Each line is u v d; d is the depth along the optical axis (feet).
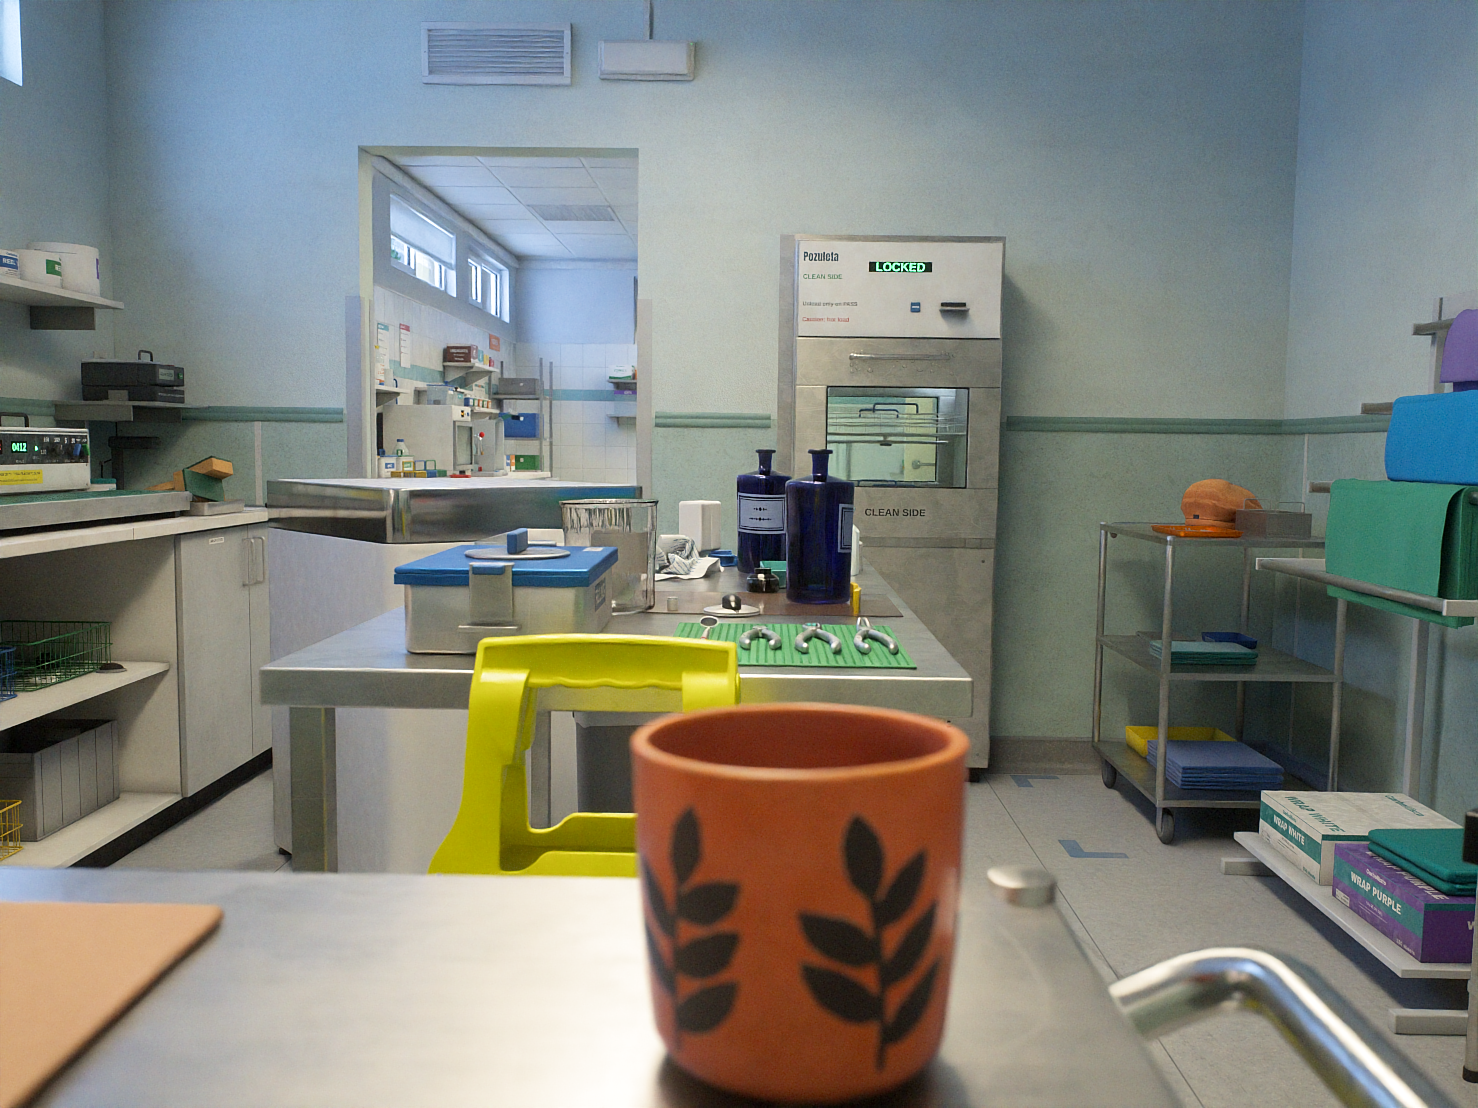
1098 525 14.476
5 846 10.124
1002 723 14.705
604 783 9.046
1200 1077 7.466
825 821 0.971
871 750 1.220
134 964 1.255
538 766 8.635
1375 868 8.853
